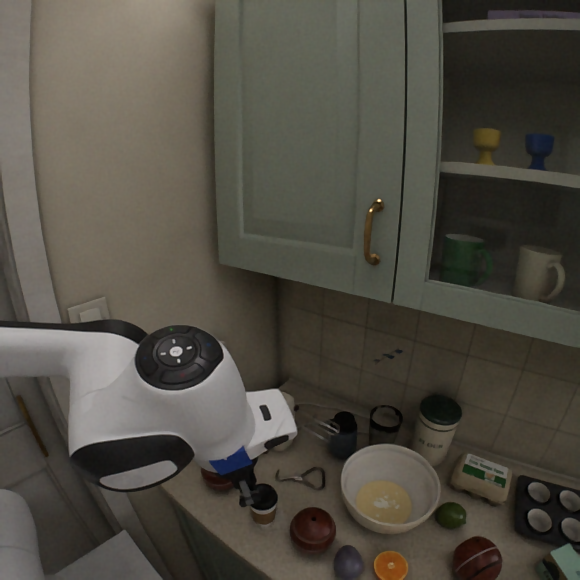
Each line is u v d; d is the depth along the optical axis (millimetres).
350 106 486
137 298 669
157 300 716
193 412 227
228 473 341
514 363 688
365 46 432
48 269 483
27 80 372
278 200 621
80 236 535
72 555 825
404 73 413
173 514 865
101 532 920
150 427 224
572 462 627
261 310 1057
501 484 605
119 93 524
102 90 494
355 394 1016
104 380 252
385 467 723
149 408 217
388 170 477
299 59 505
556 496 574
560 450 645
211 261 835
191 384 219
